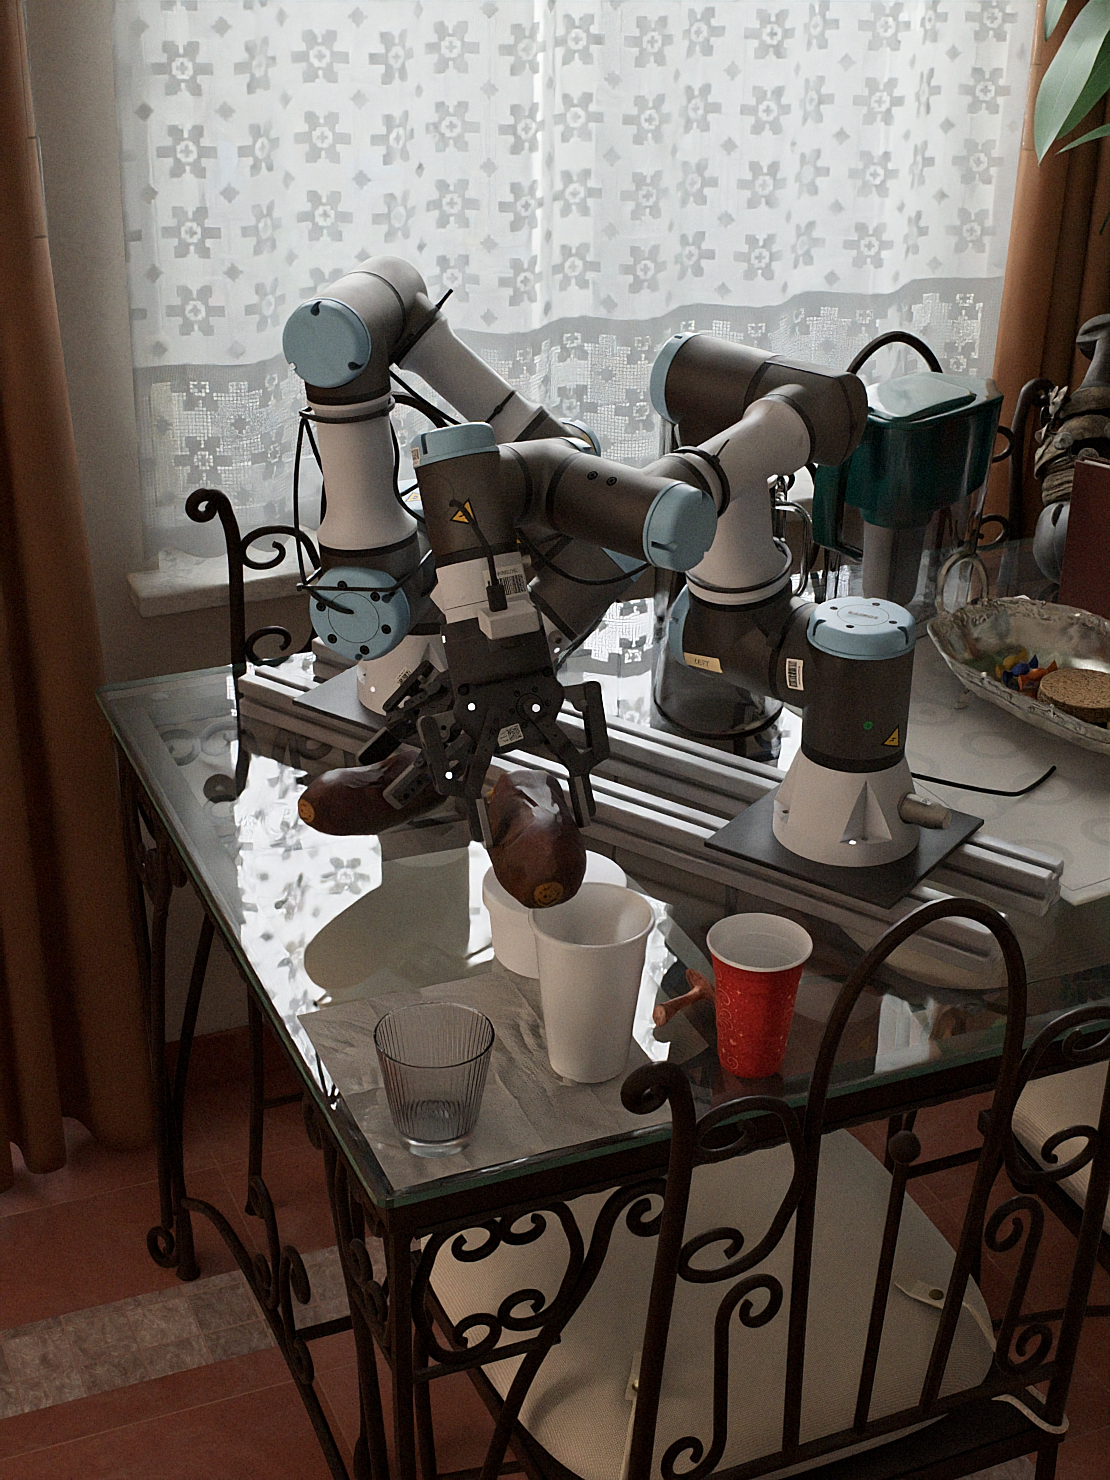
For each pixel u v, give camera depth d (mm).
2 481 2497
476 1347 1752
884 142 2955
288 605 2766
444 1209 1665
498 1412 1876
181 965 2925
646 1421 1623
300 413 1998
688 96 2663
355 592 2020
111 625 2686
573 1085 1739
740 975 1707
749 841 1993
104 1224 2754
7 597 2567
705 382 1833
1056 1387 1823
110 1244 2722
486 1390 1896
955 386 2420
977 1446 1846
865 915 1944
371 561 2016
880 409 2350
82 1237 2732
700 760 2140
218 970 2951
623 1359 1812
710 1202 1987
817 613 1922
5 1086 2815
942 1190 2835
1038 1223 1704
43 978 2691
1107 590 2458
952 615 2365
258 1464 2410
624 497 1659
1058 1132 1668
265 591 2668
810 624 1920
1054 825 2121
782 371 1801
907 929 1485
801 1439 1780
